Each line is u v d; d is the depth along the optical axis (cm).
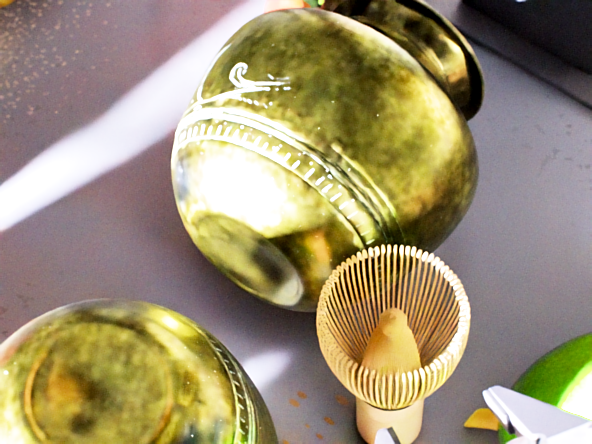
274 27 64.1
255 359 70.0
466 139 64.2
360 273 63.3
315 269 62.9
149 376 56.1
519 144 75.0
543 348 69.7
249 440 57.5
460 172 64.2
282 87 62.0
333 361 58.5
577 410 58.5
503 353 69.6
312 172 61.1
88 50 78.8
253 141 61.7
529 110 76.0
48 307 71.7
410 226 63.1
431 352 69.8
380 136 61.6
